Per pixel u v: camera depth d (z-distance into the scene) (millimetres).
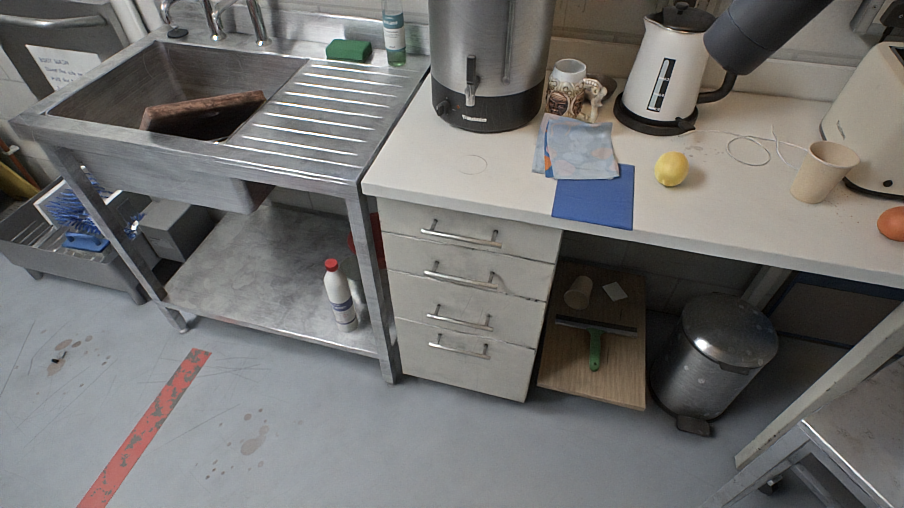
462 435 1543
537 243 1011
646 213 906
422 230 1015
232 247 1838
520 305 1170
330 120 1135
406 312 1323
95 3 1514
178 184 1230
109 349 1775
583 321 1553
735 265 1605
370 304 1328
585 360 1465
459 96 1035
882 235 860
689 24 942
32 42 1697
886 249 837
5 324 1856
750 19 568
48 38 1664
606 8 1167
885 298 1539
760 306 1702
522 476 1456
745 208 912
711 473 1456
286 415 1595
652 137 1072
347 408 1609
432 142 1070
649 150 1040
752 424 1556
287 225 1917
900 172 878
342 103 1186
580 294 1634
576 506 1399
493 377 1444
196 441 1540
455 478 1455
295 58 1359
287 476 1465
